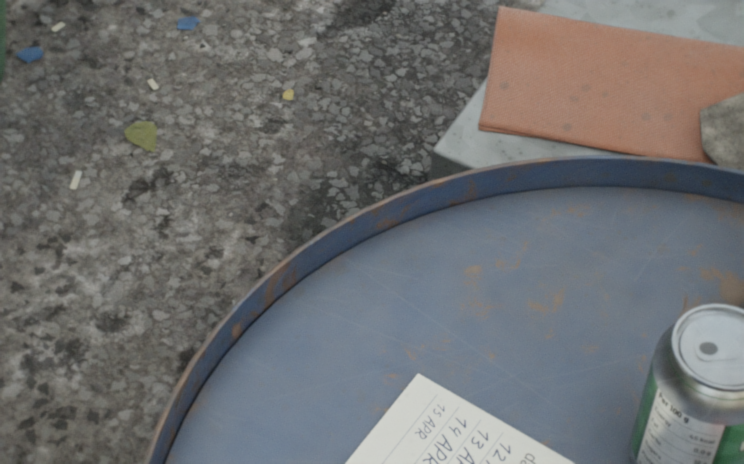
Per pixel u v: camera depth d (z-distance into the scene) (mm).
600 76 1357
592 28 1390
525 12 1392
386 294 1093
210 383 1045
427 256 1114
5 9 2300
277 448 1020
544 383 1058
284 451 1019
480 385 1054
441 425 1034
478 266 1111
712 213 1148
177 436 1021
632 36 1386
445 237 1124
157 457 1005
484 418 1038
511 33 1374
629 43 1381
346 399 1043
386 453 1020
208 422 1028
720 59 1371
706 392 926
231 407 1036
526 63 1360
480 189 1144
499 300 1095
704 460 959
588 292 1102
